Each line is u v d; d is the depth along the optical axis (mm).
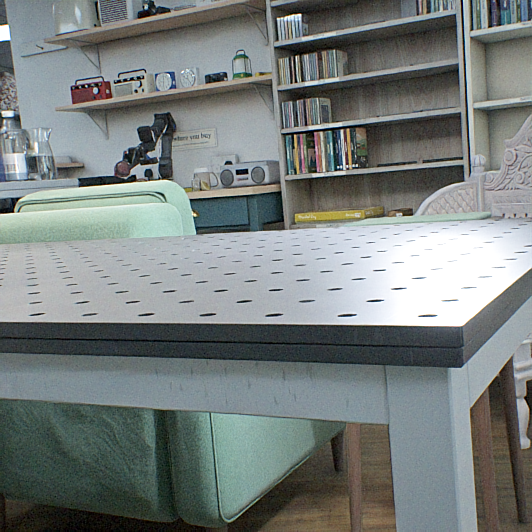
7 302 694
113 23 4250
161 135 4176
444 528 463
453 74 3606
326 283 640
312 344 474
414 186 3764
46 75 4760
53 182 2396
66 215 1663
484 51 3513
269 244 1072
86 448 1708
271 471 1732
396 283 607
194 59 4269
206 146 4307
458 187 2993
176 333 517
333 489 2097
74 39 4377
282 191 3779
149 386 547
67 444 1730
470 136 3331
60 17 4373
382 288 587
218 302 588
